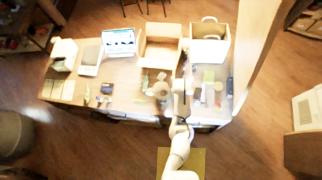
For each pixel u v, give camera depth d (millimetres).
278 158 1567
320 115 1284
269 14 275
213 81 1051
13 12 1905
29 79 2420
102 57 1242
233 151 1691
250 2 413
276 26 272
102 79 1186
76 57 1286
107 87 1144
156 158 1796
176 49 1166
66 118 2090
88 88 1183
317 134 1173
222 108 1009
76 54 1284
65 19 2570
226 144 1727
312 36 1843
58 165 1911
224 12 2225
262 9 315
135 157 1829
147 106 1082
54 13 2268
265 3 291
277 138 1634
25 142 1907
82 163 1883
